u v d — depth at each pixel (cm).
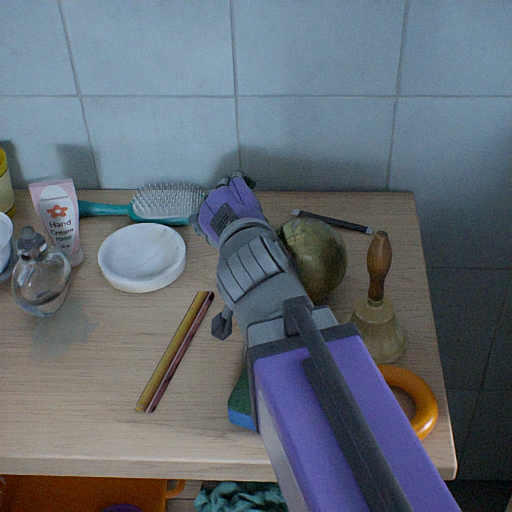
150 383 85.3
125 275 95.5
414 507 51.1
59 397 84.5
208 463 78.5
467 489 158.3
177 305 93.9
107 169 109.1
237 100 100.6
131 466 79.6
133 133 104.7
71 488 135.0
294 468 54.8
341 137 103.6
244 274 75.0
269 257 74.6
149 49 96.0
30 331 91.6
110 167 108.8
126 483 135.4
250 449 79.1
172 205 105.0
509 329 127.9
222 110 101.6
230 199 89.8
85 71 98.5
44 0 92.3
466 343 130.7
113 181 110.5
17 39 95.9
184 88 99.5
